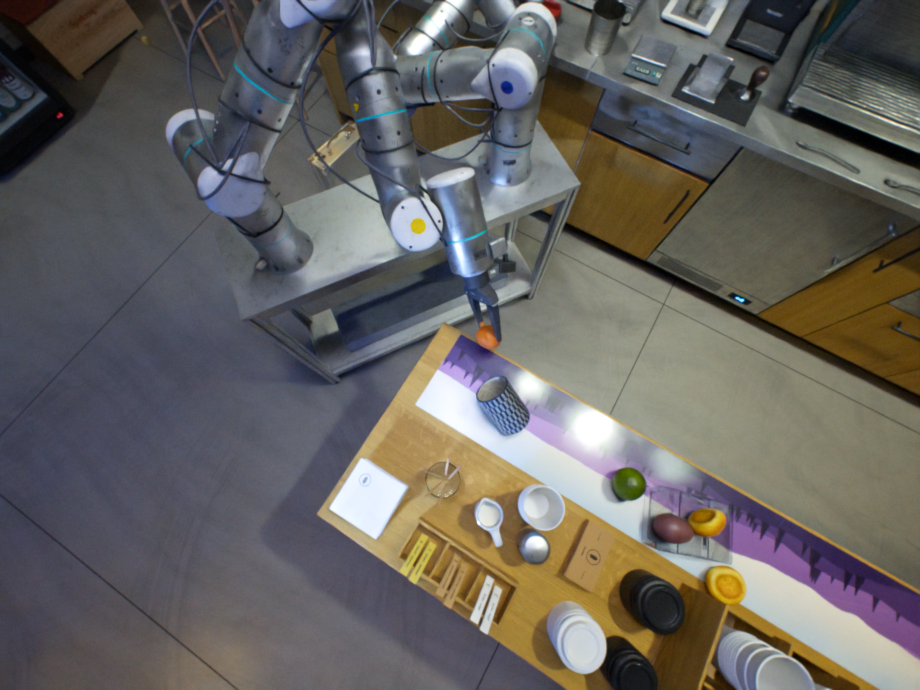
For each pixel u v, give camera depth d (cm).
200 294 204.2
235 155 70.2
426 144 212.5
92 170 228.6
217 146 72.3
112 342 196.0
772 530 87.3
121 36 257.2
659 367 192.3
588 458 92.1
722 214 153.7
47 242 213.7
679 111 126.5
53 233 215.5
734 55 132.8
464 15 105.8
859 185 117.2
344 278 113.7
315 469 177.5
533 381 97.7
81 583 163.4
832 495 174.2
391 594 162.3
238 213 81.4
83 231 215.9
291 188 224.8
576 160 169.0
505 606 79.8
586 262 210.2
